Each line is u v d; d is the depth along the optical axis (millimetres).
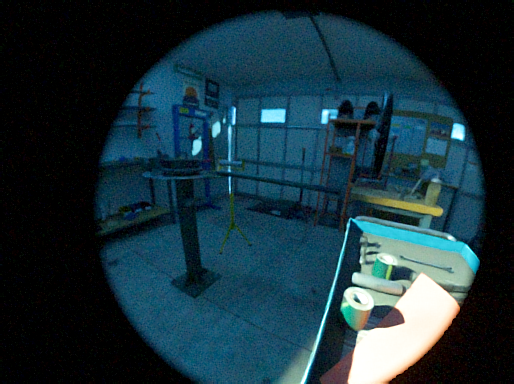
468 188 2256
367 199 895
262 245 2034
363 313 248
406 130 2330
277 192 3600
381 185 1245
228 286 1376
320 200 3277
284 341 985
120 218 1813
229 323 1062
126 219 1803
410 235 584
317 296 1363
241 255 1807
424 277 338
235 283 1418
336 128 2750
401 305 311
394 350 225
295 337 1017
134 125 1769
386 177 1117
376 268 392
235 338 969
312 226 2692
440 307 292
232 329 1024
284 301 1290
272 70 2624
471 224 2340
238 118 3518
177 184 1102
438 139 2183
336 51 1892
